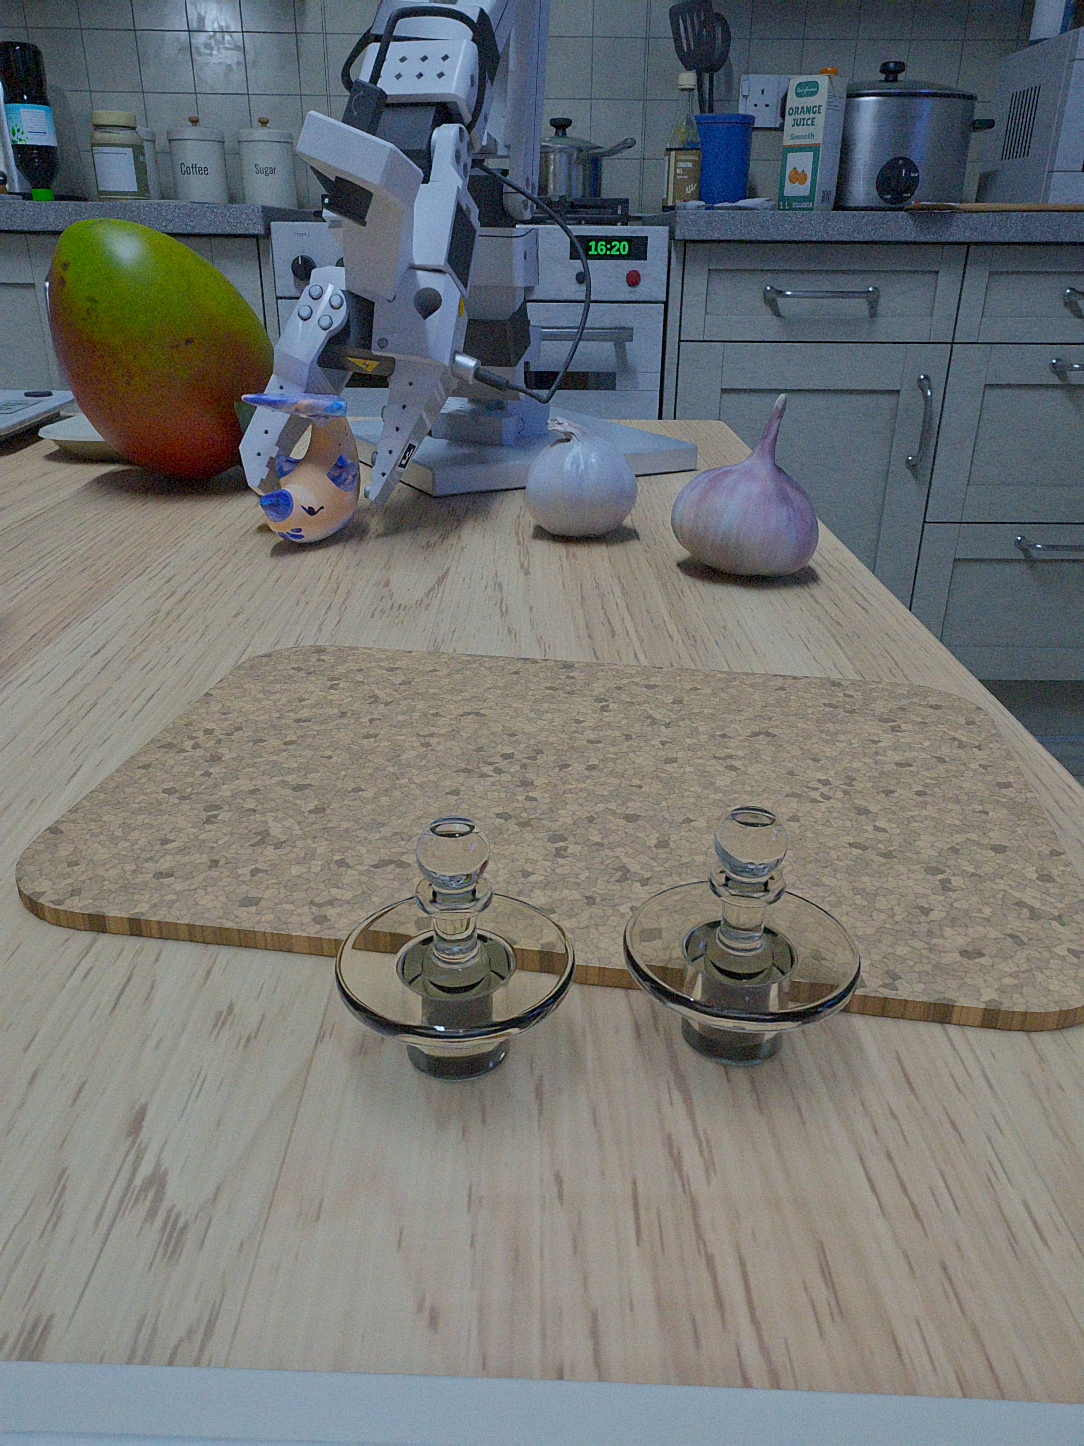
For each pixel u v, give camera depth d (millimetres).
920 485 1811
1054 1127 164
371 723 287
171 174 2132
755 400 1762
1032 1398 126
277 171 1953
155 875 218
